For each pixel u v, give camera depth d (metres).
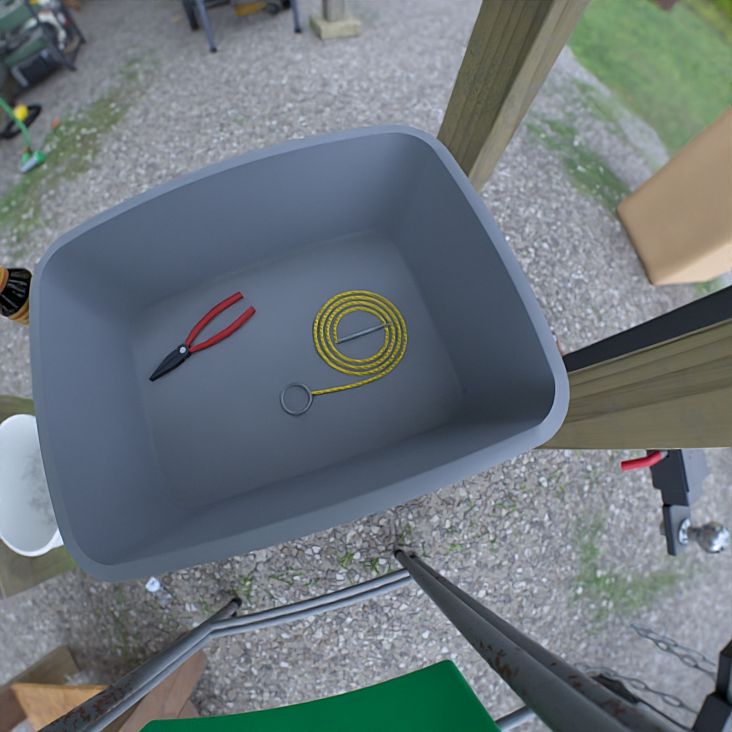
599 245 0.678
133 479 0.300
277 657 0.566
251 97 0.735
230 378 0.363
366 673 0.562
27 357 0.638
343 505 0.205
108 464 0.270
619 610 0.568
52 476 0.205
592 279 0.665
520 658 0.128
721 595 0.557
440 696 0.174
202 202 0.261
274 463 0.352
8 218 0.697
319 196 0.304
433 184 0.265
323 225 0.351
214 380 0.362
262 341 0.367
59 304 0.249
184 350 0.355
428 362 0.365
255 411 0.358
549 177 0.704
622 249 0.680
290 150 0.238
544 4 0.102
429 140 0.241
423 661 0.564
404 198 0.317
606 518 0.597
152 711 0.346
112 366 0.318
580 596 0.576
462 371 0.345
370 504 0.205
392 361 0.365
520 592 0.580
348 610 0.580
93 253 0.258
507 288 0.233
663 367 0.166
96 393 0.281
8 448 0.415
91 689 0.369
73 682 0.542
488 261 0.242
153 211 0.247
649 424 0.190
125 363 0.345
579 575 0.582
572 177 0.708
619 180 0.716
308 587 0.585
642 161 0.738
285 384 0.362
